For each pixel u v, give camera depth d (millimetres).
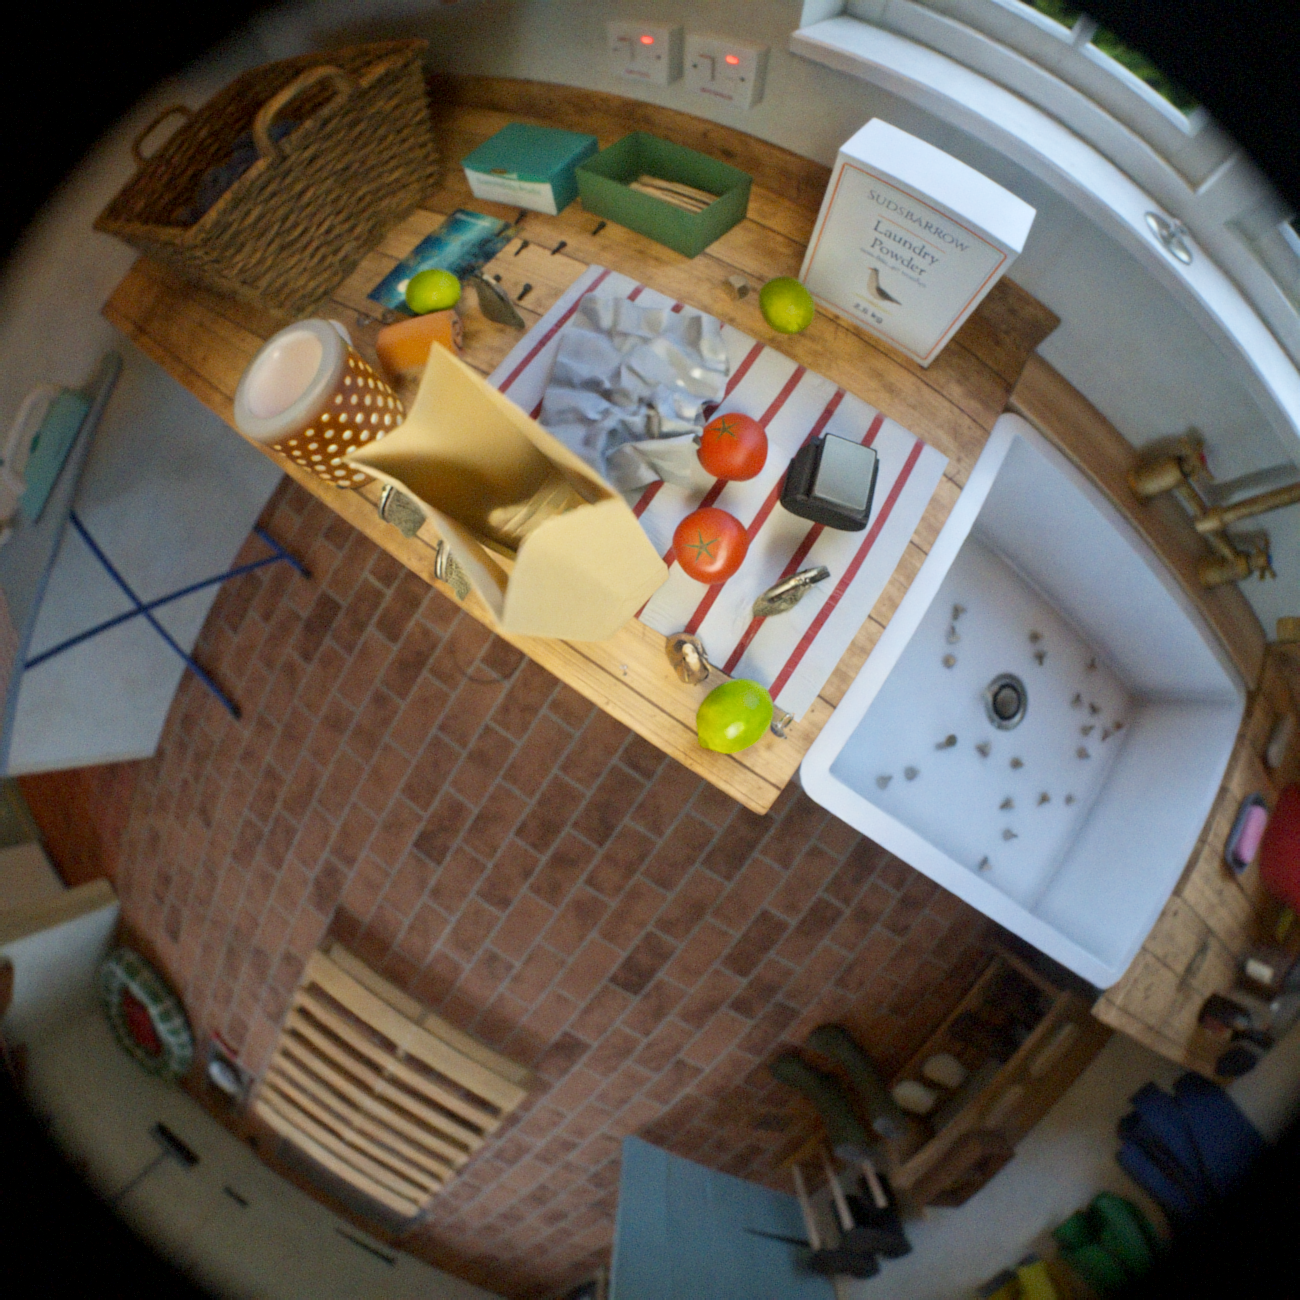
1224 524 378
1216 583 445
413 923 1351
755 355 470
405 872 1356
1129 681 696
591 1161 1324
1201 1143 357
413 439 210
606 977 1347
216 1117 1314
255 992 1340
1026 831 696
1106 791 676
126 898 1347
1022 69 201
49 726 835
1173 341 309
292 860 1356
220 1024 1334
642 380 448
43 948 867
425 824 1360
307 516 1385
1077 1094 844
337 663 1372
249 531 1385
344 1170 1208
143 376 709
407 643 1373
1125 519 480
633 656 465
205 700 1370
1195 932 453
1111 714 701
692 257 473
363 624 1375
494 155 412
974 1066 1216
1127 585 534
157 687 1275
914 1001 1341
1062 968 1231
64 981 986
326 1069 1225
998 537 679
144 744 1299
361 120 292
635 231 476
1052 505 536
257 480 1296
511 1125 1329
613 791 1362
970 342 475
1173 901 465
